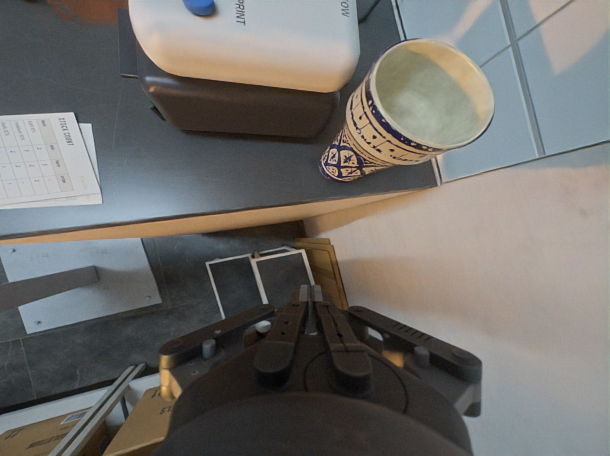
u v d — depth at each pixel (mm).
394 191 270
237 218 351
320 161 235
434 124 162
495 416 298
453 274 307
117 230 264
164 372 78
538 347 228
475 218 258
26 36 189
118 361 942
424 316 388
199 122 189
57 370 893
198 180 214
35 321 875
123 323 954
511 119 197
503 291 248
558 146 172
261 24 115
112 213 196
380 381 65
